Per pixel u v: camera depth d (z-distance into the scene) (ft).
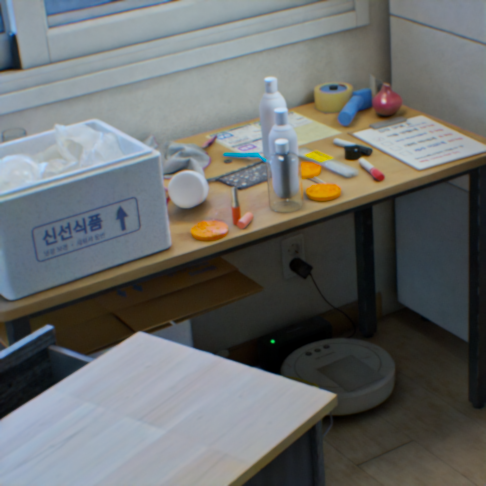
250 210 9.169
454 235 11.473
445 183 11.342
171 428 6.085
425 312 12.269
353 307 12.427
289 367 11.386
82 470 5.818
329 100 10.837
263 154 10.118
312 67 11.117
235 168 9.903
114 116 10.203
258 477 6.034
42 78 9.733
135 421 6.157
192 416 6.168
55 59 9.795
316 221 9.317
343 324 12.437
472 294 10.620
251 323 11.812
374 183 9.483
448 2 10.512
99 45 9.959
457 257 11.541
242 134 10.547
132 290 9.701
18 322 8.192
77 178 8.049
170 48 10.259
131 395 6.371
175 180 8.950
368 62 11.443
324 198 9.214
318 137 10.395
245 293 9.555
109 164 8.185
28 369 7.118
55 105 9.878
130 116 10.285
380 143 10.174
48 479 5.770
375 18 11.303
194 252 8.647
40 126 9.873
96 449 5.963
